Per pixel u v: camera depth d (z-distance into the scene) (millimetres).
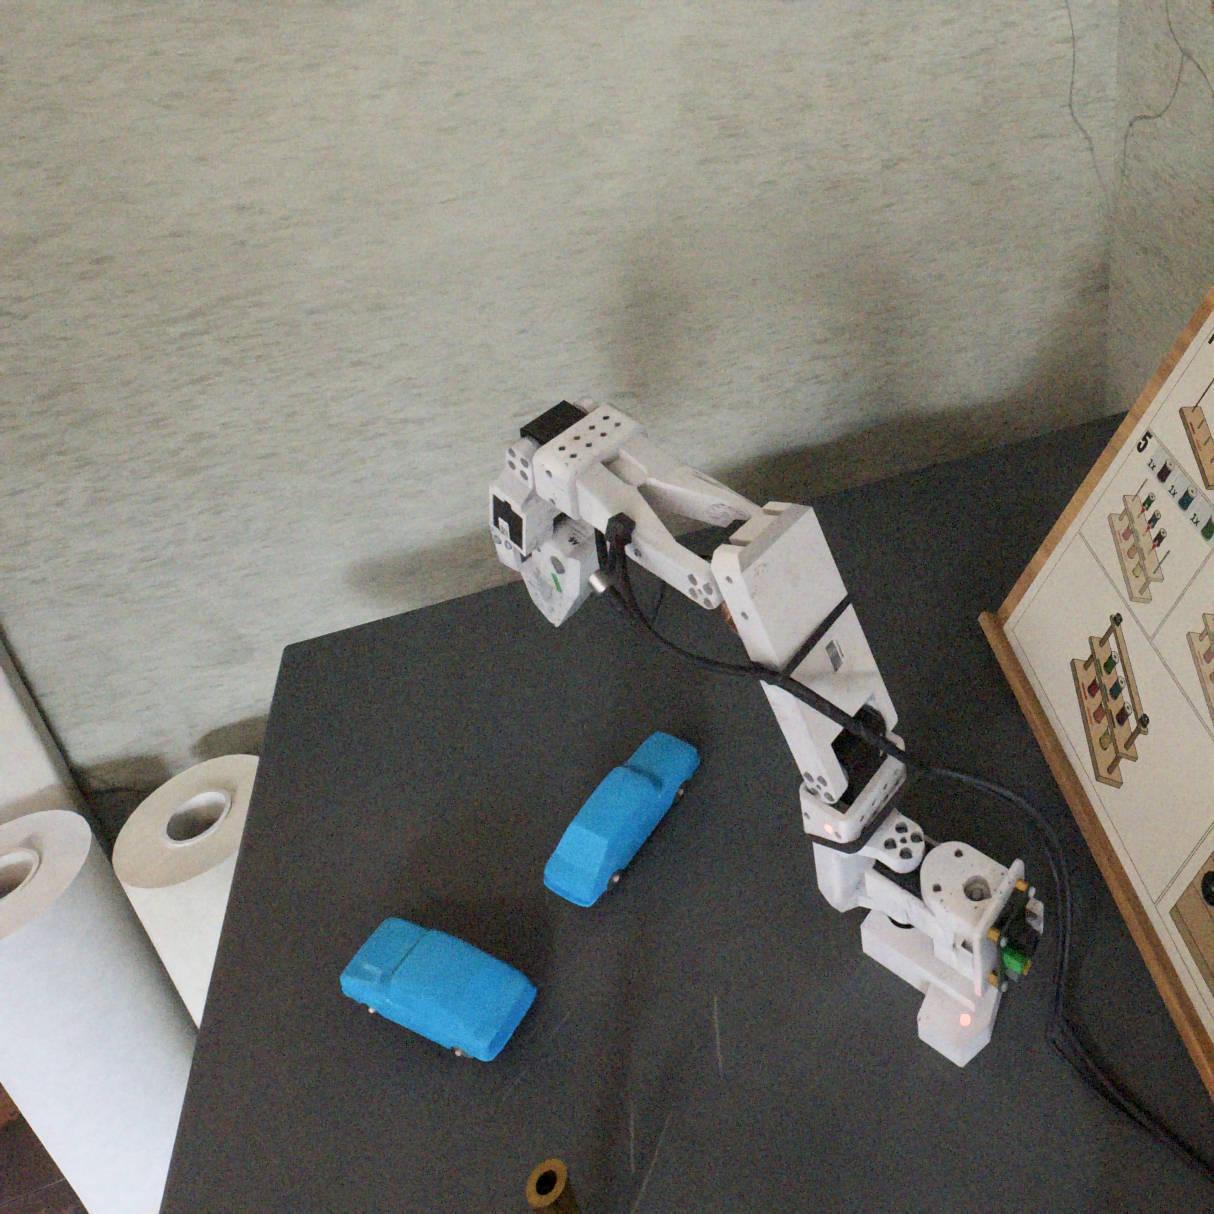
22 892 780
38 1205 1198
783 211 931
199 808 846
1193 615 661
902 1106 542
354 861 656
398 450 883
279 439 844
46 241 735
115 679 868
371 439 871
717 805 684
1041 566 779
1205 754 618
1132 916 602
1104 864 629
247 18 729
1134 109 982
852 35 894
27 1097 810
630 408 947
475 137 813
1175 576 683
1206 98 865
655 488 598
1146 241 1003
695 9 838
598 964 603
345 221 801
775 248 941
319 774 707
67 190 728
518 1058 563
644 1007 583
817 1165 522
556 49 811
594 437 603
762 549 536
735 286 941
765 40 868
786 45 876
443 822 677
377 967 579
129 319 772
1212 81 852
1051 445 984
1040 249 1047
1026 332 1079
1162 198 961
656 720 739
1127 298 1061
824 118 912
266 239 786
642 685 764
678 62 849
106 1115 839
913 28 911
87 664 855
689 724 736
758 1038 570
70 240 740
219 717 913
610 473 590
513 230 850
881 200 962
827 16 880
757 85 880
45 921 771
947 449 1098
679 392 959
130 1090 848
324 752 721
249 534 864
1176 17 887
